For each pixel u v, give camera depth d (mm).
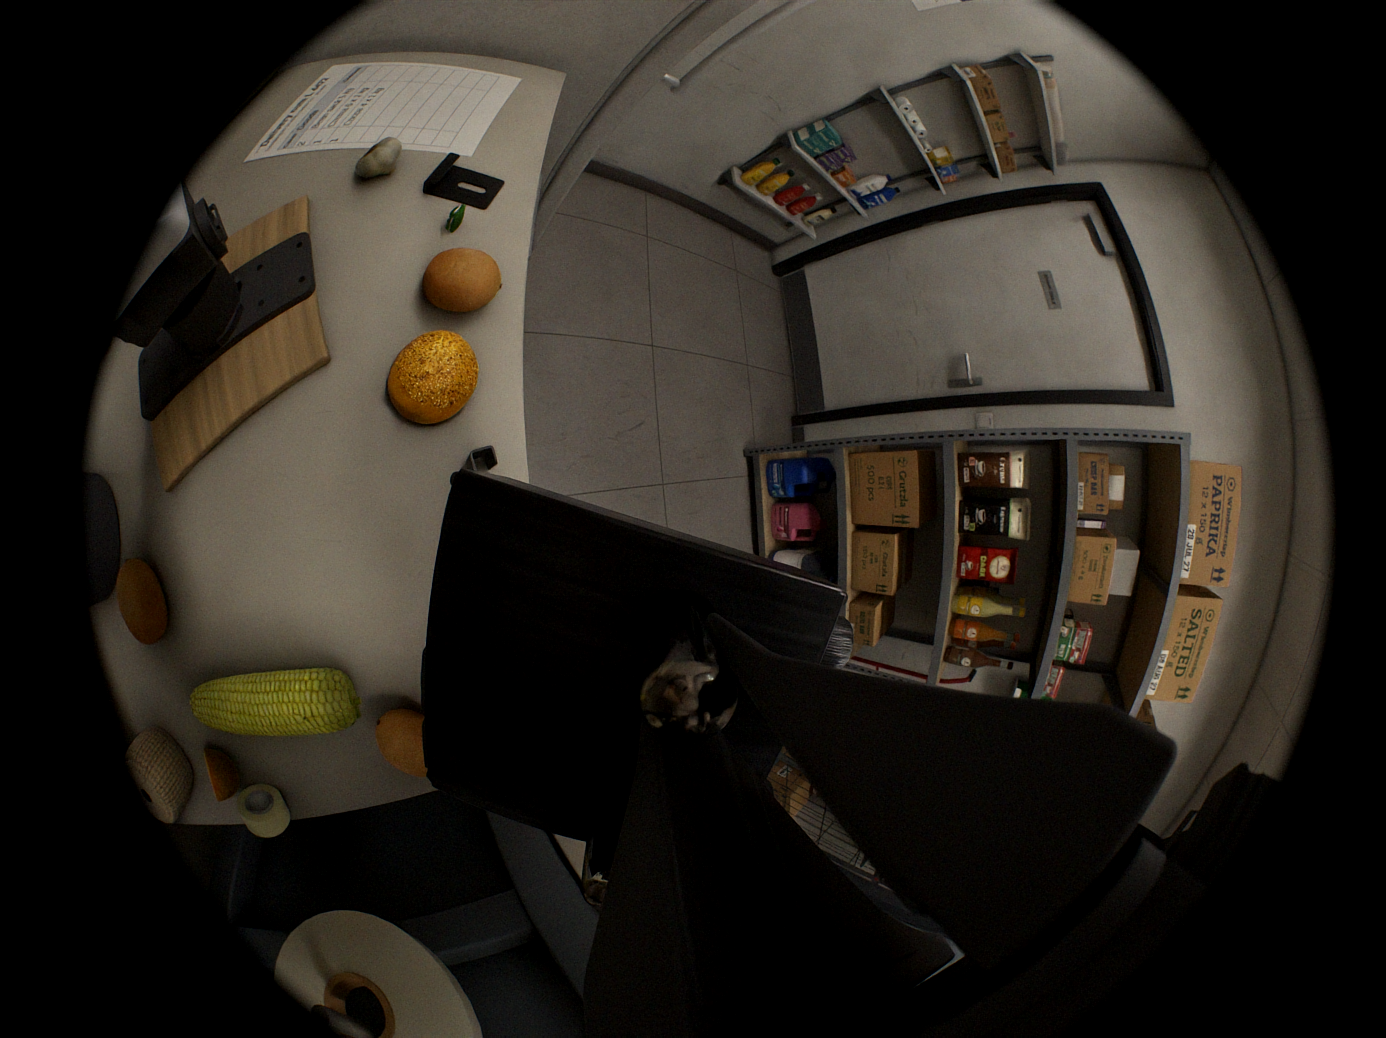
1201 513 331
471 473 80
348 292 141
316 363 132
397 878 130
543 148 215
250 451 105
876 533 1346
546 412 1098
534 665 85
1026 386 1071
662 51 182
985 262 1021
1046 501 1060
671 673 52
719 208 1419
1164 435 411
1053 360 936
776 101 663
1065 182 472
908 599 1647
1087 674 900
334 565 166
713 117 766
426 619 219
